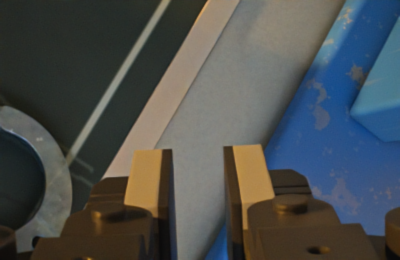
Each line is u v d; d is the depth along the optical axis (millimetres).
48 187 260
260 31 296
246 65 294
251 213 143
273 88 296
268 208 145
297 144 286
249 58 294
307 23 303
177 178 282
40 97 268
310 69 297
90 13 276
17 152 264
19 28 267
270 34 298
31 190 264
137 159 178
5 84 264
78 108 272
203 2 290
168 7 285
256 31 296
